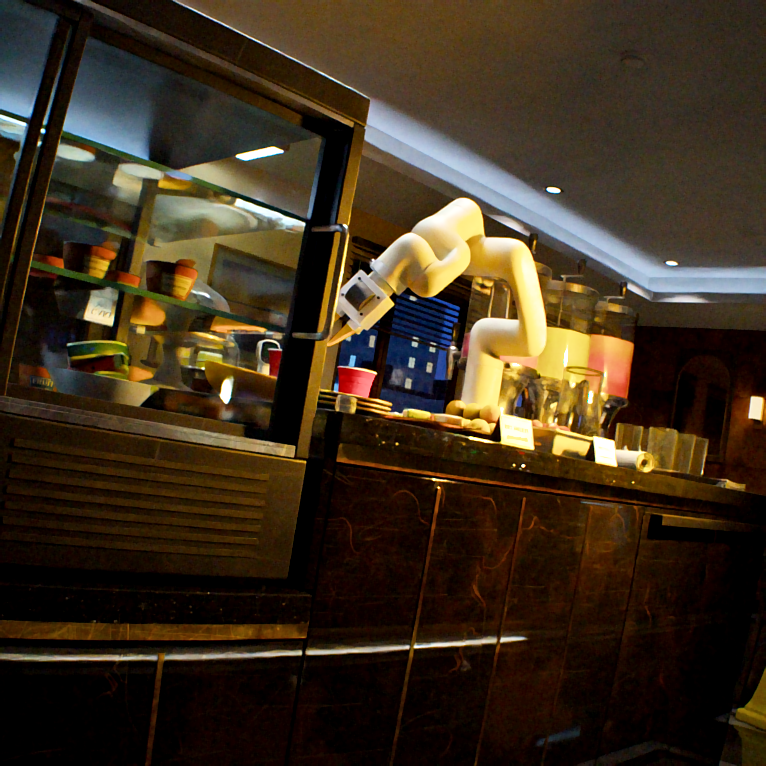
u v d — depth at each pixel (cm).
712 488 197.2
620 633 176.5
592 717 172.0
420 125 481.2
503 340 189.6
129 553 95.1
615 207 562.9
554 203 580.3
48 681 89.5
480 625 142.3
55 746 90.2
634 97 391.5
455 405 164.7
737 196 492.2
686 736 208.6
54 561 88.7
